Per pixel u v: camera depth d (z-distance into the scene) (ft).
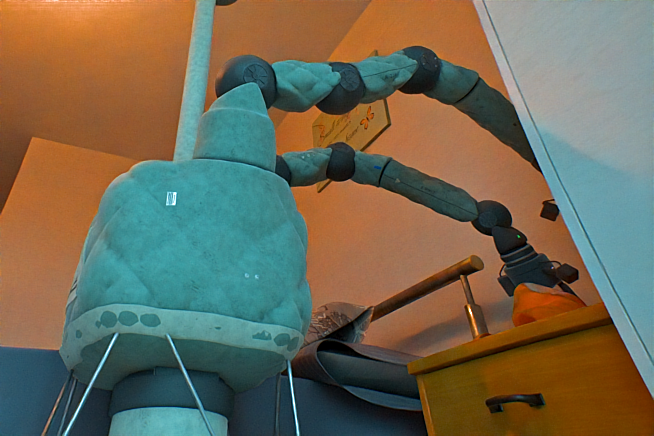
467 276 5.066
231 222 2.411
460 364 3.007
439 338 5.231
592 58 2.367
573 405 2.422
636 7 2.267
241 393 3.367
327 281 7.519
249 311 2.233
